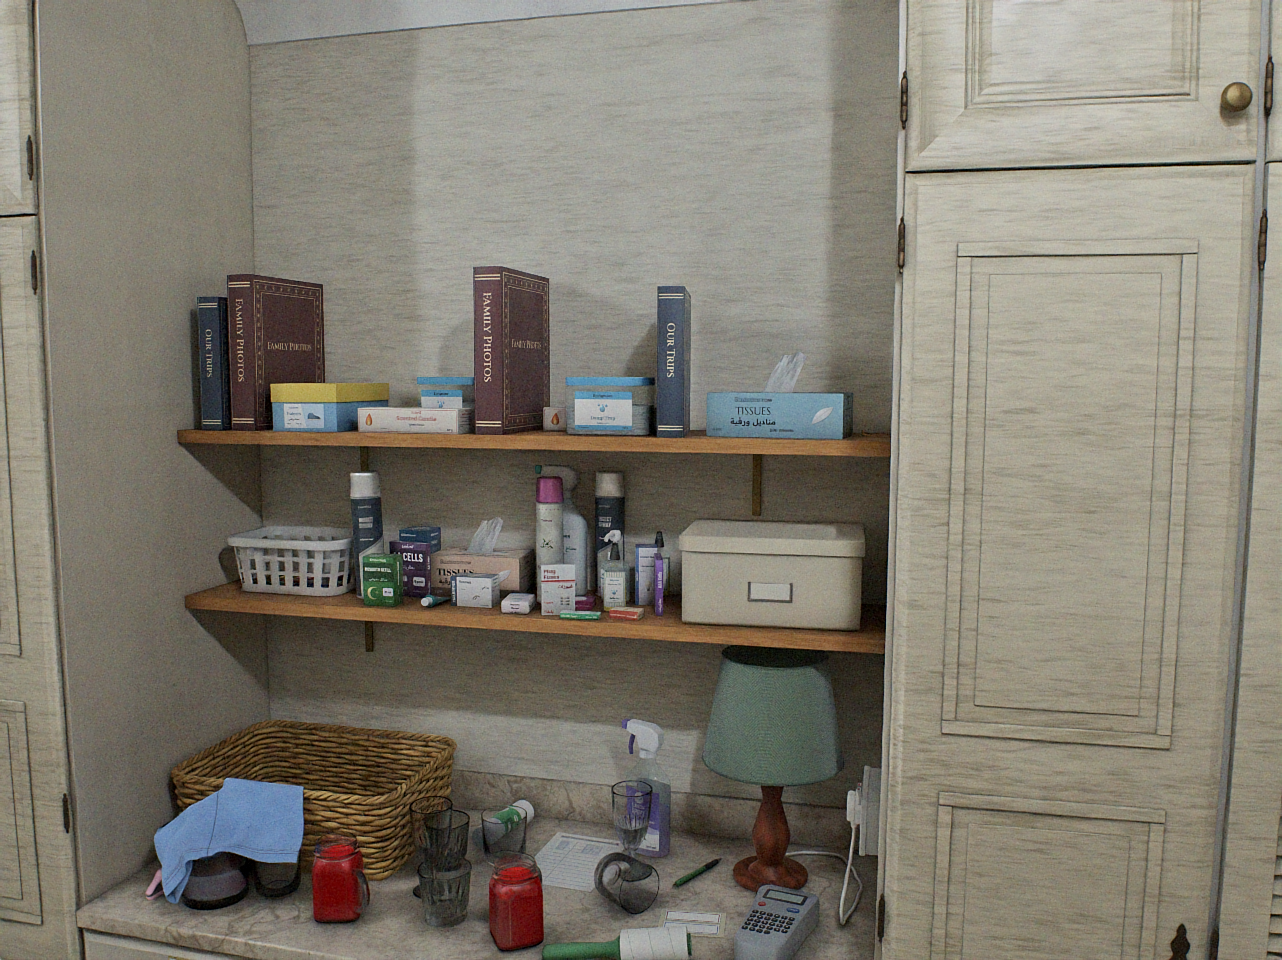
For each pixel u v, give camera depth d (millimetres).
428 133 2083
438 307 2114
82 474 1745
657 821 1957
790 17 1894
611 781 2126
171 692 1979
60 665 1719
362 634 2230
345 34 2092
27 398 1663
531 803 2155
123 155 1812
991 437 1313
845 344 1929
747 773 1761
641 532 2059
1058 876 1346
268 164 2174
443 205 2090
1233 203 1221
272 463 2242
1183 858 1308
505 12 2006
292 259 2182
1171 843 1310
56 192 1667
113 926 1723
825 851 1996
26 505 1685
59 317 1684
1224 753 1303
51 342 1670
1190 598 1277
